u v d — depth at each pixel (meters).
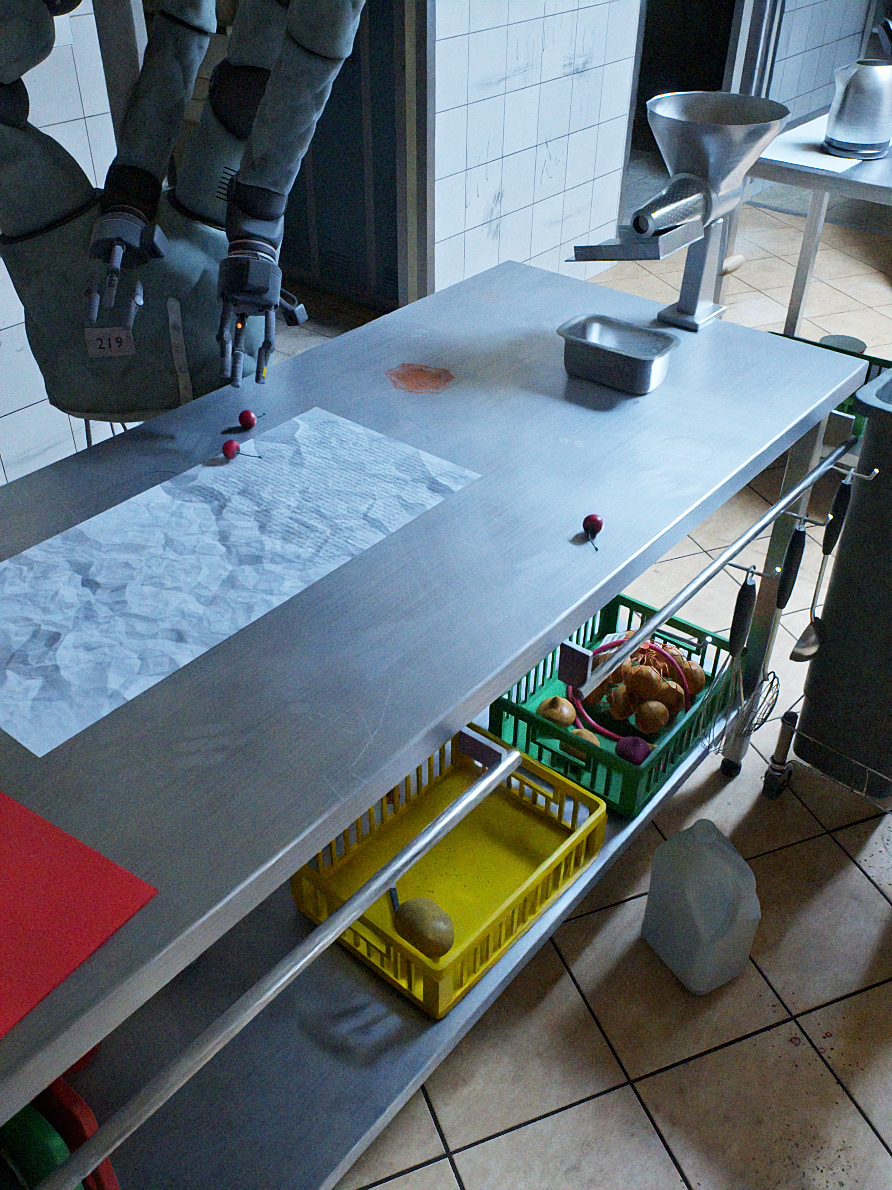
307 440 1.472
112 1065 1.458
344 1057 1.469
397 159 3.474
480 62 3.423
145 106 1.511
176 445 1.458
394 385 1.611
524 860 1.726
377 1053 1.475
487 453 1.450
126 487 1.370
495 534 1.293
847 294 4.339
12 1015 0.781
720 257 1.824
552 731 1.822
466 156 3.545
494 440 1.479
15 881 0.875
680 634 2.588
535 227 4.009
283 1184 1.337
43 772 0.975
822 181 2.591
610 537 1.290
